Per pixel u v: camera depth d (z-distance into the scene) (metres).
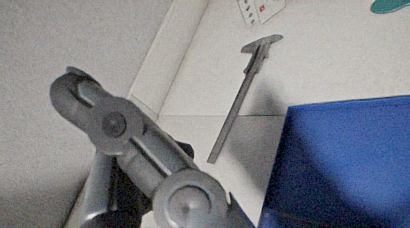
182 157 0.058
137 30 0.348
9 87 0.240
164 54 0.386
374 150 0.172
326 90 0.223
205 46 0.394
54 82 0.056
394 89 0.186
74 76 0.058
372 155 0.171
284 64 0.269
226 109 0.302
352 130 0.187
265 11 0.304
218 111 0.310
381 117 0.177
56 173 0.298
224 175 0.262
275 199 0.205
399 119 0.169
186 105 0.363
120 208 0.055
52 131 0.283
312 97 0.230
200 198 0.051
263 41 0.301
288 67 0.263
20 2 0.232
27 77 0.250
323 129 0.202
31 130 0.265
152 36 0.373
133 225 0.054
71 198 0.322
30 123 0.262
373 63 0.205
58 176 0.301
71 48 0.280
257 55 0.298
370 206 0.161
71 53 0.281
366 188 0.166
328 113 0.205
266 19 0.314
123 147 0.054
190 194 0.051
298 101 0.238
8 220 0.266
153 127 0.059
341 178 0.179
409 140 0.161
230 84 0.316
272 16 0.314
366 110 0.186
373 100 0.177
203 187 0.052
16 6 0.230
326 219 0.174
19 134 0.256
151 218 0.313
